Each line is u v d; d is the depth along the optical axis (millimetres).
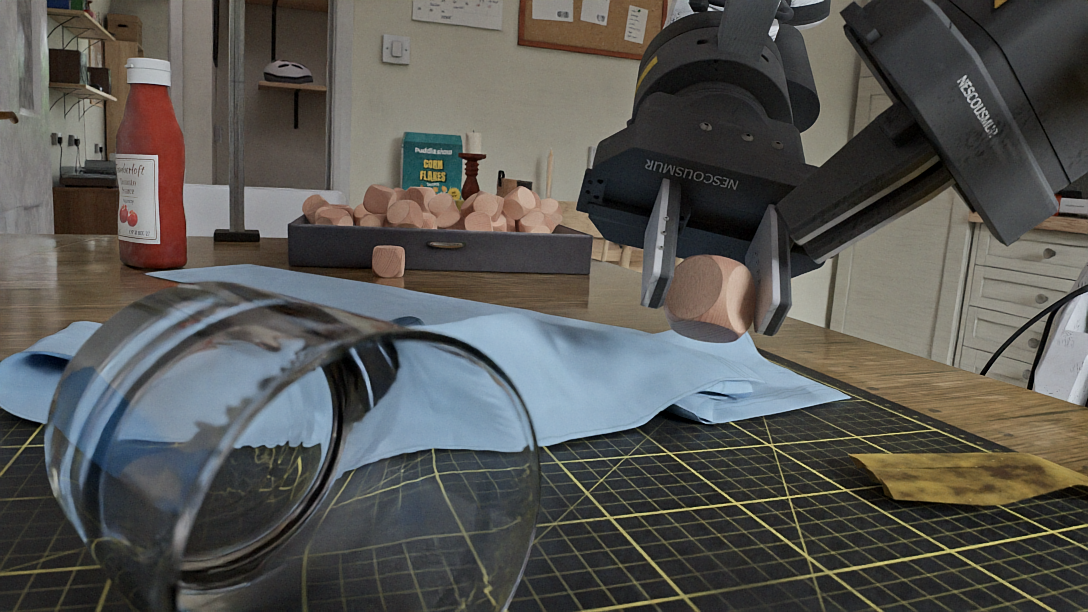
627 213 360
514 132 2578
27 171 1815
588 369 363
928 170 281
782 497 277
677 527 249
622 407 353
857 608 204
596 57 2636
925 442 346
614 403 354
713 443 331
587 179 353
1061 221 2220
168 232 733
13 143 1683
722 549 235
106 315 523
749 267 351
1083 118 256
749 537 244
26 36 1853
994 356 711
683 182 344
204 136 3496
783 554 234
